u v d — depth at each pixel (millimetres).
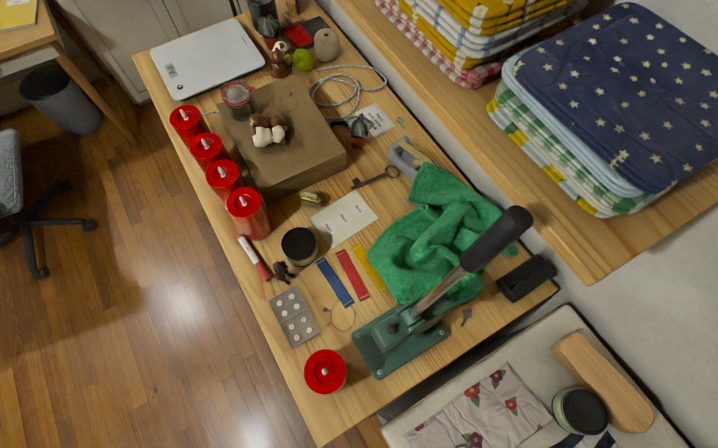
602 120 351
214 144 854
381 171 968
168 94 1087
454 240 879
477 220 890
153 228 1905
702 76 373
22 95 1886
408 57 499
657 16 410
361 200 932
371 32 526
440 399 743
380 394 748
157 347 1660
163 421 1537
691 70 376
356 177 962
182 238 1879
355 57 1141
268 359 1633
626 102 360
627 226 392
